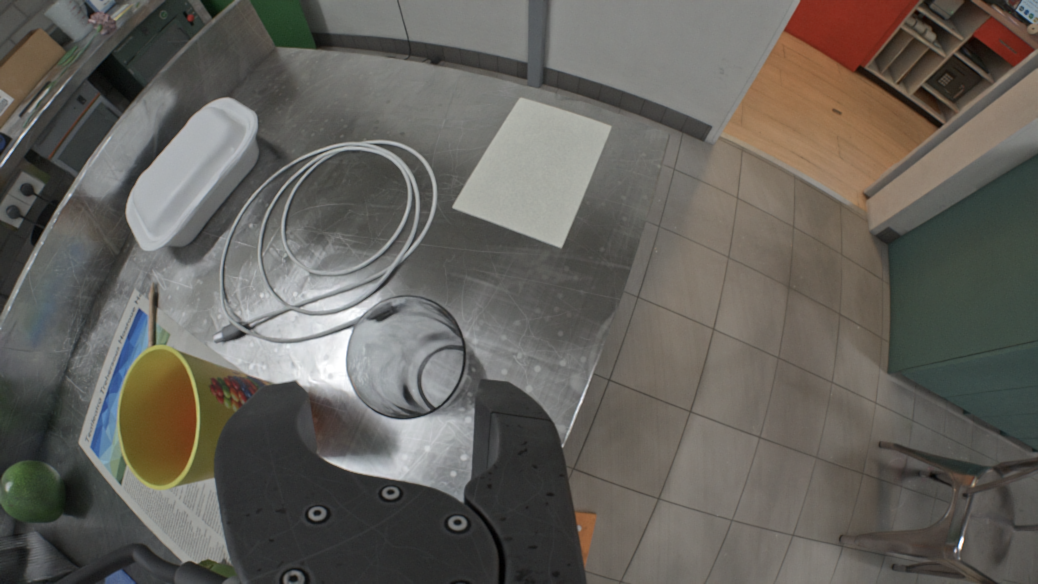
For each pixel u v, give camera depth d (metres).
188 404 0.191
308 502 0.061
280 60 0.408
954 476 0.612
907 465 0.949
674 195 1.355
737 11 0.864
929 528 0.594
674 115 1.400
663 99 1.359
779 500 0.972
